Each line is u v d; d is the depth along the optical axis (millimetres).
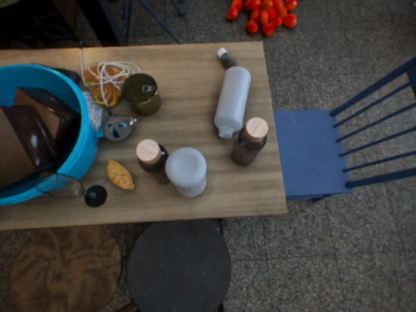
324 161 1034
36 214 669
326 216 1413
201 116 762
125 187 659
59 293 879
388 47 1768
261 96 786
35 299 873
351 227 1397
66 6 1679
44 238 932
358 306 1281
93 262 910
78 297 876
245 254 1347
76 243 929
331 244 1368
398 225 1404
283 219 1404
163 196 689
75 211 673
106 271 901
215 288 890
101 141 734
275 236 1377
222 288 889
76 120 610
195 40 1762
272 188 700
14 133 517
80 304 869
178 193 692
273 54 1737
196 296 882
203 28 1795
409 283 1317
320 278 1316
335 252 1356
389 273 1329
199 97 782
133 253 919
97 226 946
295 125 1081
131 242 1356
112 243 928
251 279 1310
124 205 680
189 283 895
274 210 682
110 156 721
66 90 681
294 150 1047
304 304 1279
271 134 748
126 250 1344
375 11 1864
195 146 733
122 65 809
